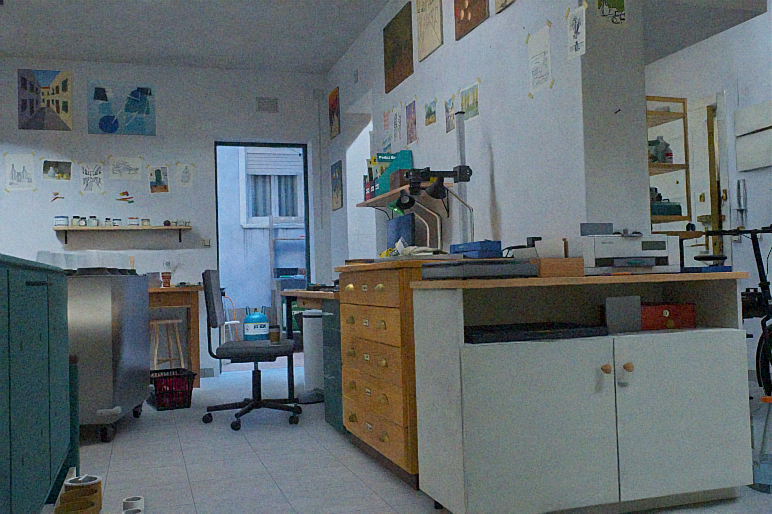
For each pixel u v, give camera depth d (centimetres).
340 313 382.9
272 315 912.1
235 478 320.6
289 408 439.4
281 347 433.1
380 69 556.4
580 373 248.0
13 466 143.5
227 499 289.8
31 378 168.2
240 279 912.7
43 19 550.0
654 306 276.1
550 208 328.8
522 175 352.4
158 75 670.9
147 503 287.9
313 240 710.0
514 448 239.8
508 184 366.0
